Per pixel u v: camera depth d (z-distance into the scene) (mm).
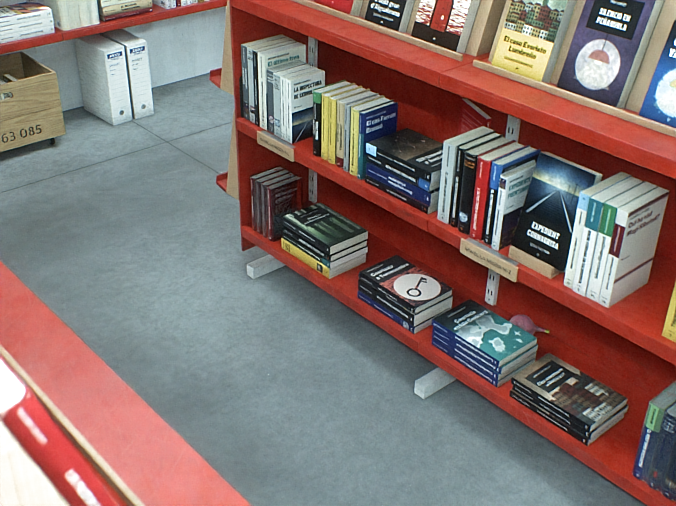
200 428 2395
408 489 2221
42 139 3812
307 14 2362
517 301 2494
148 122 4120
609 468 2021
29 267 3059
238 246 3197
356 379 2578
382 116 2336
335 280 2655
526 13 1951
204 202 3473
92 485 755
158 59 4445
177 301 2899
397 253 2791
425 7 2150
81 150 3854
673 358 1784
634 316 1868
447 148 2098
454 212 2155
